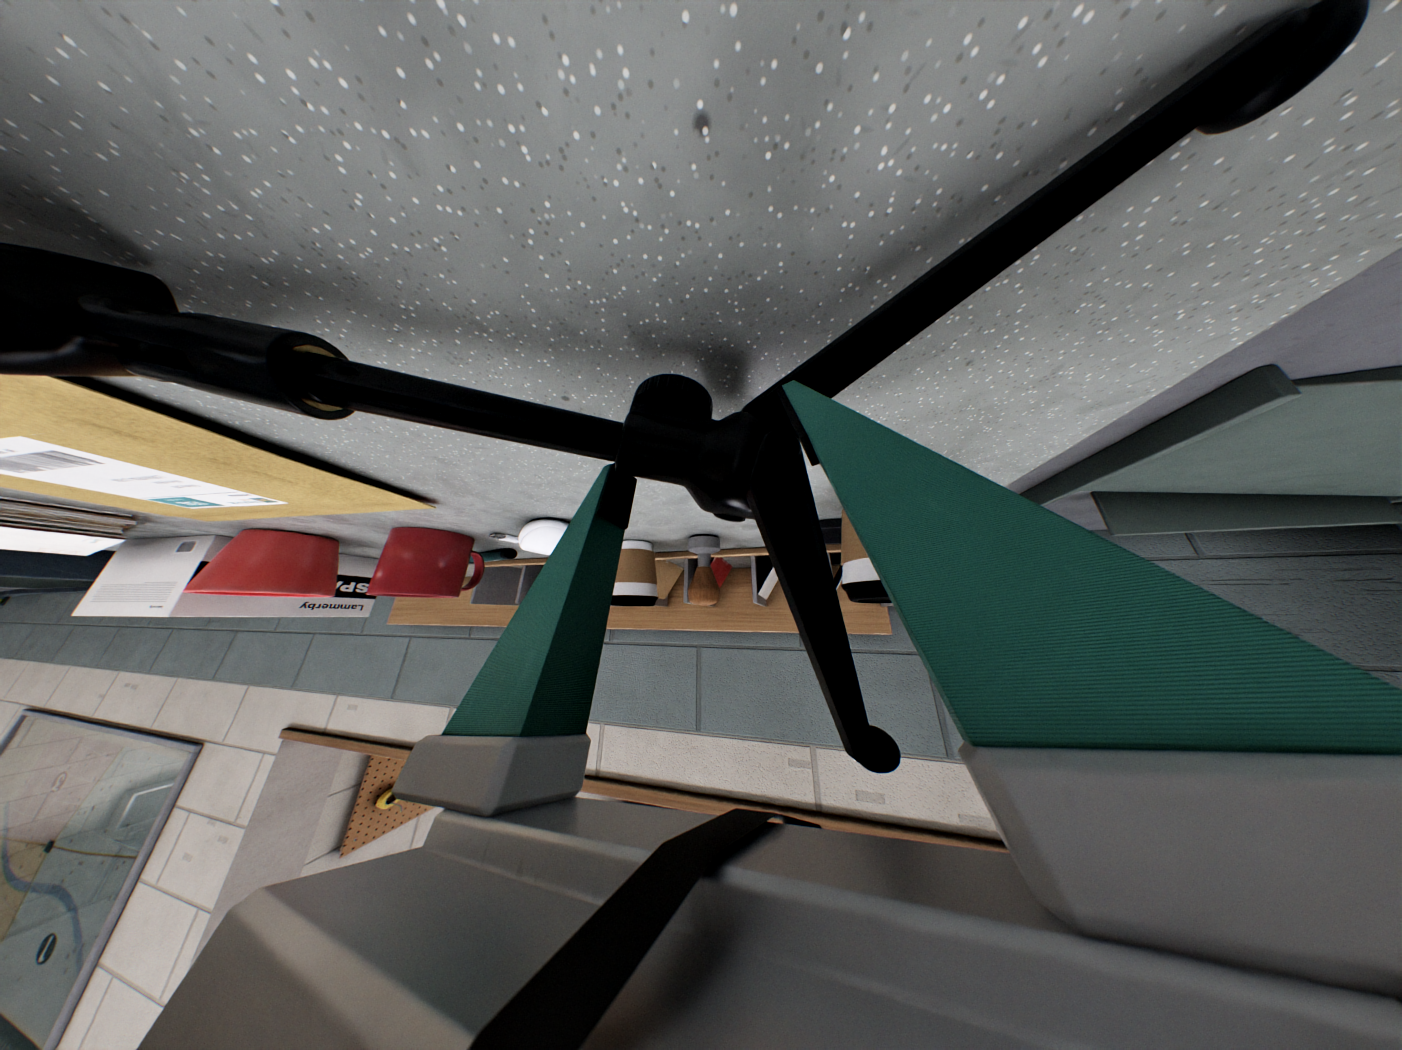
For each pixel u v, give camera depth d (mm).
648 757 600
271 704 909
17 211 77
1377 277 133
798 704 565
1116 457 258
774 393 103
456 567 372
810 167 68
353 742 775
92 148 66
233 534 395
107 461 175
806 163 67
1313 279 90
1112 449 261
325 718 839
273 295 96
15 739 1199
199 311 102
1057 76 56
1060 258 85
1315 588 448
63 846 933
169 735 978
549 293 95
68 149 66
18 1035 753
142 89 58
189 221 78
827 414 68
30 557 460
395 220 78
